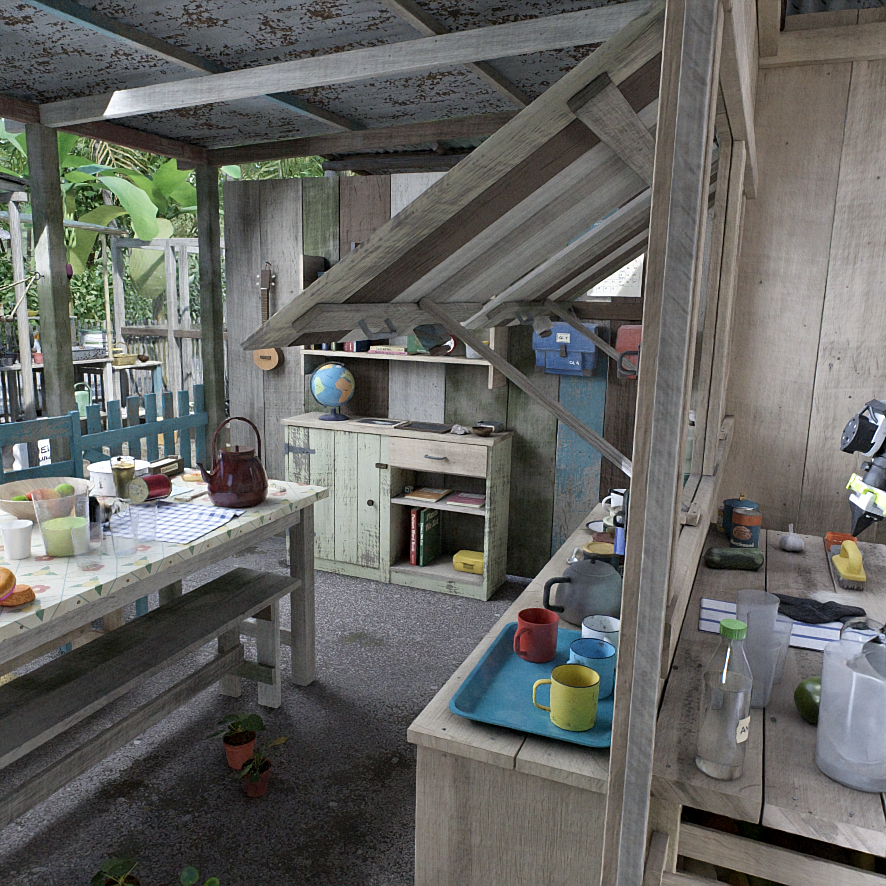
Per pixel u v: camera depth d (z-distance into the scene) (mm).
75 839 2118
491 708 1446
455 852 1397
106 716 2724
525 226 1491
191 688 2526
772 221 2582
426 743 1368
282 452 4531
